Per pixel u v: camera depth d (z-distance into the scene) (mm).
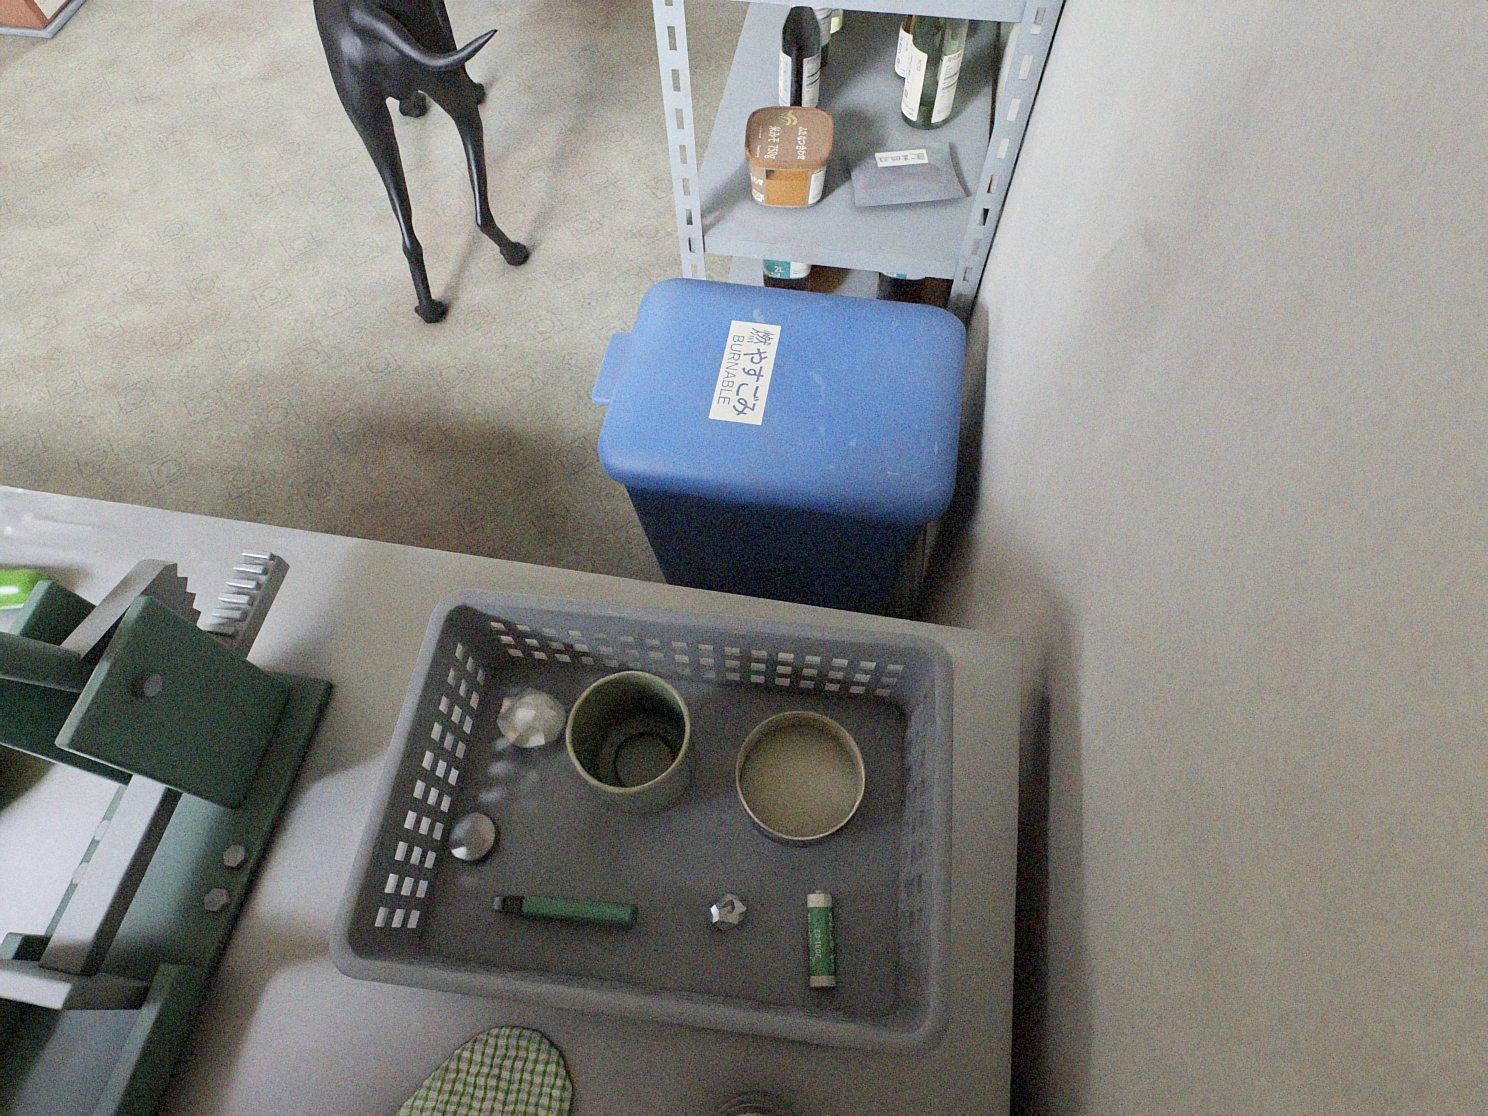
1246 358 349
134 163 2040
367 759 542
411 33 1371
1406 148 261
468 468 1610
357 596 595
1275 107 356
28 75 2212
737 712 547
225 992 482
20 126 2116
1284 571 296
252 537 620
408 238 1624
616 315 1779
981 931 487
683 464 948
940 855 426
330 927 497
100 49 2257
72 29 2302
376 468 1616
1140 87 559
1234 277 372
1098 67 687
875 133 1326
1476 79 234
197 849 511
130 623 420
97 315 1815
